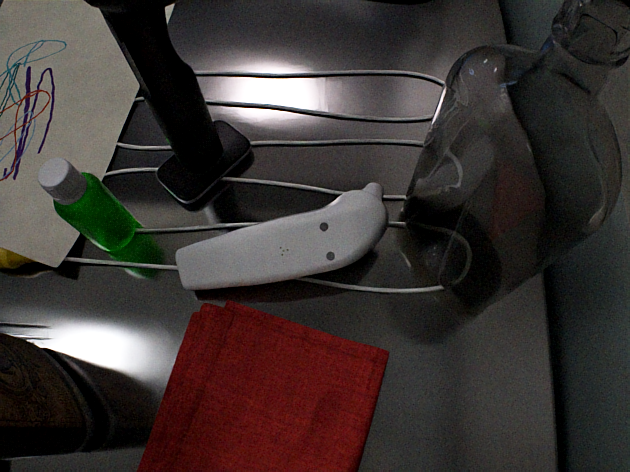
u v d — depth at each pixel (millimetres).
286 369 279
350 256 272
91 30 401
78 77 366
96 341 291
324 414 267
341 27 395
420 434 267
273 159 342
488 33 392
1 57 378
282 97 365
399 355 286
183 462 257
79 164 342
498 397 274
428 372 281
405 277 305
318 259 271
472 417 270
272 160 342
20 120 359
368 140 344
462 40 388
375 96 364
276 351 283
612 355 274
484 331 290
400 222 318
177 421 267
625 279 281
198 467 256
